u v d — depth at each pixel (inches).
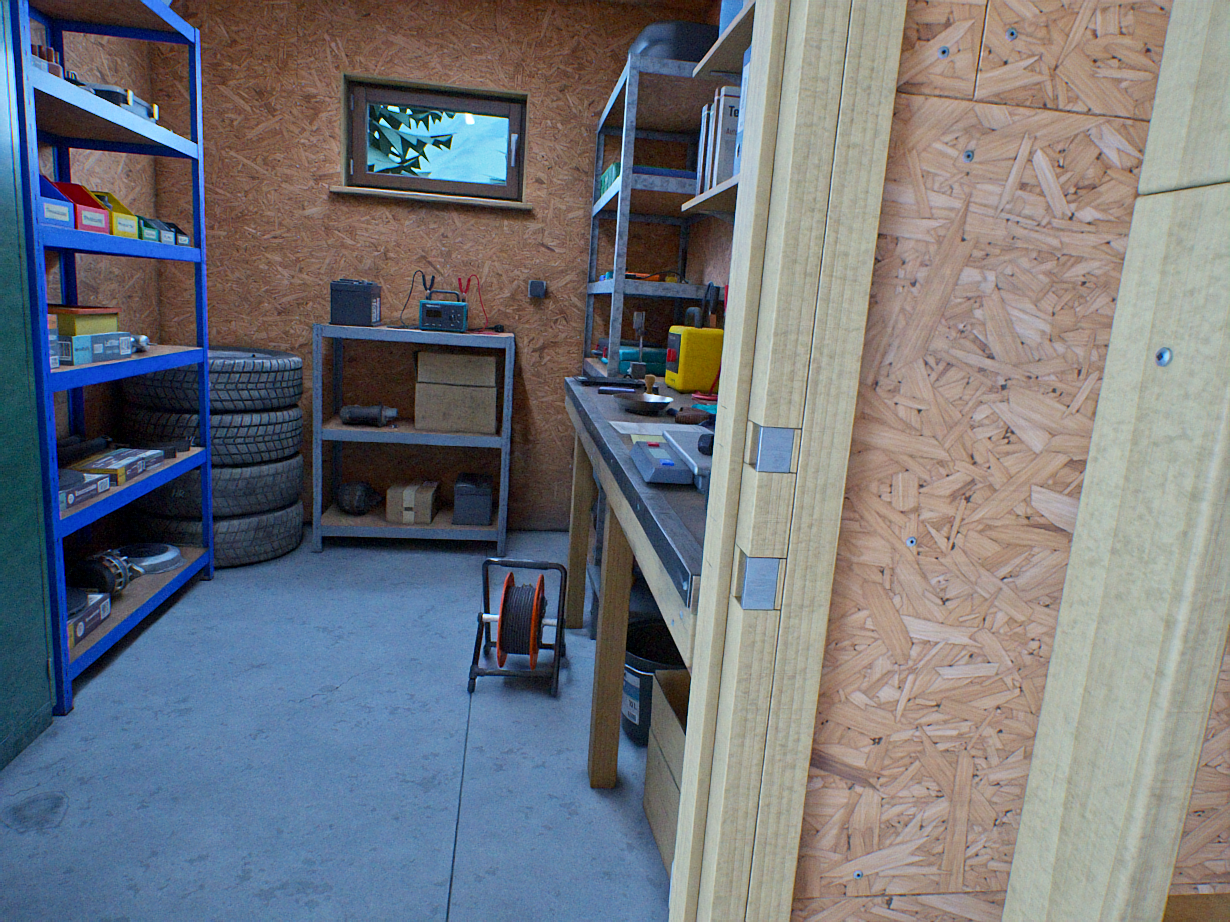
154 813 64.43
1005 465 23.36
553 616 110.47
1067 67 21.30
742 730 23.38
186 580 106.01
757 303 22.26
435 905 56.92
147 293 128.93
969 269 22.03
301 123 131.08
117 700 80.89
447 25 131.13
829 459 22.07
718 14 126.78
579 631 106.07
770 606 22.72
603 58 135.33
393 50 130.78
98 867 58.20
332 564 124.63
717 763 24.43
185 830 62.73
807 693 23.43
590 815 68.16
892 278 21.78
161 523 115.90
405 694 86.26
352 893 57.48
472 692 87.36
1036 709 25.18
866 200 20.79
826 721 24.25
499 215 138.07
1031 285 22.36
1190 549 11.83
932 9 20.53
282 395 121.01
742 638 22.80
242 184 131.70
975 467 23.24
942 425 22.84
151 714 78.78
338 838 63.08
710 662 24.25
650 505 39.87
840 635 23.73
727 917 24.60
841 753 24.54
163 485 114.86
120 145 102.94
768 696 23.28
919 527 23.38
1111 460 13.45
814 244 20.83
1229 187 11.45
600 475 61.59
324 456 142.18
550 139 136.74
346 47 129.77
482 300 140.52
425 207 136.21
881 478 22.91
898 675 24.27
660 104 119.56
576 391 88.20
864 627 23.79
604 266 142.19
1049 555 24.15
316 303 136.91
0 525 66.10
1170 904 14.87
